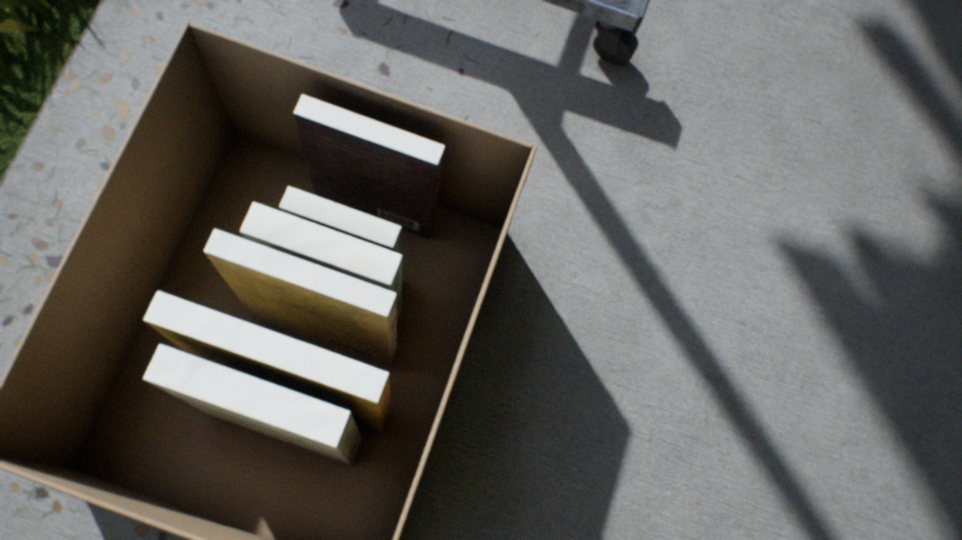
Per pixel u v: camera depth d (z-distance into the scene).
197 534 0.632
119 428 0.842
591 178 0.962
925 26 1.052
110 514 0.825
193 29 0.736
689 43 1.020
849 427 0.903
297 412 0.628
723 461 0.883
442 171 0.837
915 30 1.049
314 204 0.737
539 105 0.982
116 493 0.726
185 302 0.639
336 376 0.632
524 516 0.853
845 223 0.969
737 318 0.928
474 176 0.822
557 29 1.012
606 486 0.867
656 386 0.900
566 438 0.878
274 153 0.935
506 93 0.984
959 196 0.989
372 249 0.698
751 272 0.944
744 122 0.995
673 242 0.947
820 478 0.886
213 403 0.625
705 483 0.876
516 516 0.852
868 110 1.012
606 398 0.892
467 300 0.905
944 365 0.930
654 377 0.903
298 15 0.991
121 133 0.935
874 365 0.924
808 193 0.976
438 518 0.846
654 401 0.895
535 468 0.867
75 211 0.906
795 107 1.006
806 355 0.922
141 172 0.743
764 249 0.953
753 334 0.924
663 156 0.976
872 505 0.882
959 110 1.022
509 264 0.926
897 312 0.943
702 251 0.947
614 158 0.971
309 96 0.782
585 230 0.943
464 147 0.769
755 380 0.910
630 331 0.915
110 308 0.780
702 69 1.011
